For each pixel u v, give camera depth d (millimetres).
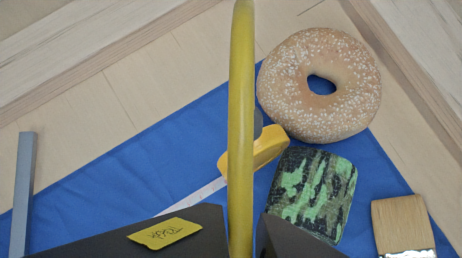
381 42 413
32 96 396
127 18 398
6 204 396
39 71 390
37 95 399
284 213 335
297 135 382
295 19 425
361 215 382
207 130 404
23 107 402
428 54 381
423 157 392
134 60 422
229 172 111
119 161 400
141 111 410
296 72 385
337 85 394
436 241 375
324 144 396
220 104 408
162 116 409
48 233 387
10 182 400
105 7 401
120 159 401
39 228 388
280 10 428
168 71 418
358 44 391
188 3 405
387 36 399
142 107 411
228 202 112
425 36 385
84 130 408
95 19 399
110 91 416
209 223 108
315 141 381
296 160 345
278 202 341
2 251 385
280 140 352
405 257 365
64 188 396
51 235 387
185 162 398
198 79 415
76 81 413
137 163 399
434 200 384
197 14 427
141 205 391
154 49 423
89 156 403
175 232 98
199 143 401
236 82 113
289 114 377
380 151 394
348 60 385
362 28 421
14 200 386
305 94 381
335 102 376
